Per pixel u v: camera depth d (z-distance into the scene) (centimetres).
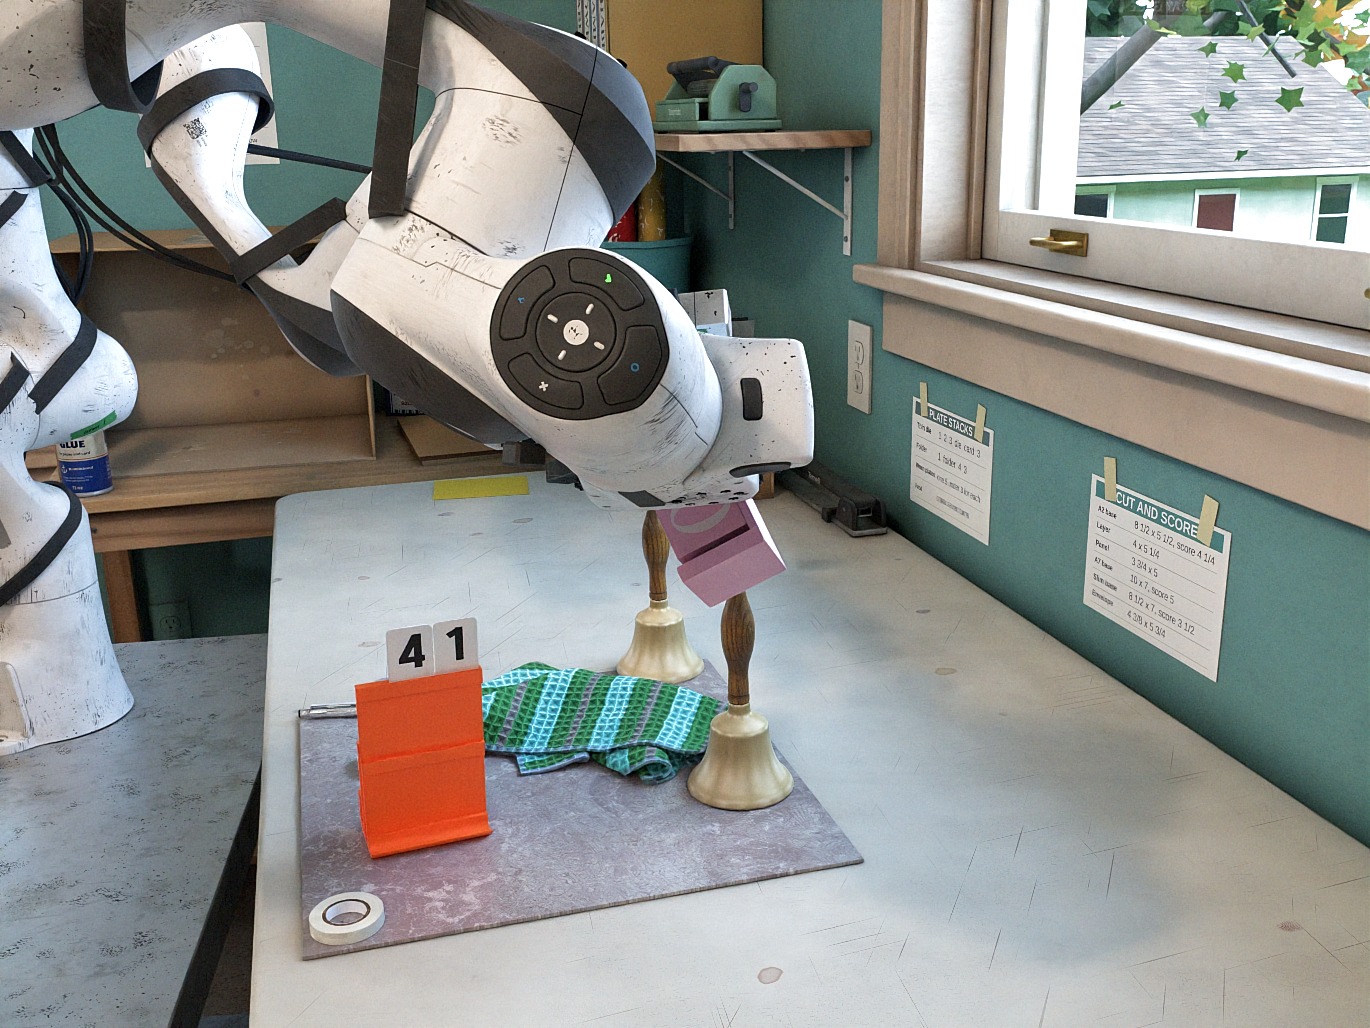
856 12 166.1
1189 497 111.2
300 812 100.5
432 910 87.0
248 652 151.6
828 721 113.7
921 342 154.0
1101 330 113.9
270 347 230.5
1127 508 119.8
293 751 110.4
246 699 139.1
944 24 148.7
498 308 52.7
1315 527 97.2
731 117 167.4
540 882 89.9
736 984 79.4
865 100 166.1
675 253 229.4
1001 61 148.0
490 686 114.0
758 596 143.8
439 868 91.9
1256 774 103.1
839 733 111.4
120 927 99.7
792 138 162.5
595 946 83.4
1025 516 137.8
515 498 183.5
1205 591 110.2
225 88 106.1
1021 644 129.2
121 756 127.0
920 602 140.9
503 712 109.6
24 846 111.3
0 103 55.2
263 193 228.9
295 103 226.4
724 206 225.5
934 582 146.9
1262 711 104.9
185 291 224.9
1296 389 91.8
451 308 54.9
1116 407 117.5
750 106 165.9
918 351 155.0
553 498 183.1
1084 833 95.1
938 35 148.8
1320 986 78.0
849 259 175.8
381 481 197.5
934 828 96.2
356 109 229.3
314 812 99.8
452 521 173.5
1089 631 128.1
